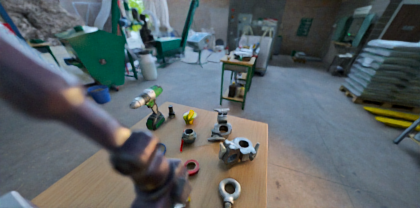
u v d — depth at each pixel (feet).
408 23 11.999
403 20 11.999
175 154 2.103
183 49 19.032
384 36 12.858
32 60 0.418
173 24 29.127
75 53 7.710
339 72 16.770
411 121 8.410
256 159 2.103
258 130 2.684
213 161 2.033
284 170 5.085
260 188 1.733
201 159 2.051
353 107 9.555
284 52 25.489
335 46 18.513
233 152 1.846
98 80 8.835
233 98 8.434
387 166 5.480
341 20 18.221
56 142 5.630
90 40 7.882
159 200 0.683
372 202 4.292
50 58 15.789
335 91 11.862
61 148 5.394
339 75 16.108
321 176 4.957
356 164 5.484
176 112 3.060
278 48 24.226
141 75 12.688
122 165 0.527
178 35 29.348
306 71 16.835
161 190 0.682
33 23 21.655
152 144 0.625
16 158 4.929
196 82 11.942
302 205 4.115
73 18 25.633
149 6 23.689
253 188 1.728
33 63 0.416
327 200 4.273
